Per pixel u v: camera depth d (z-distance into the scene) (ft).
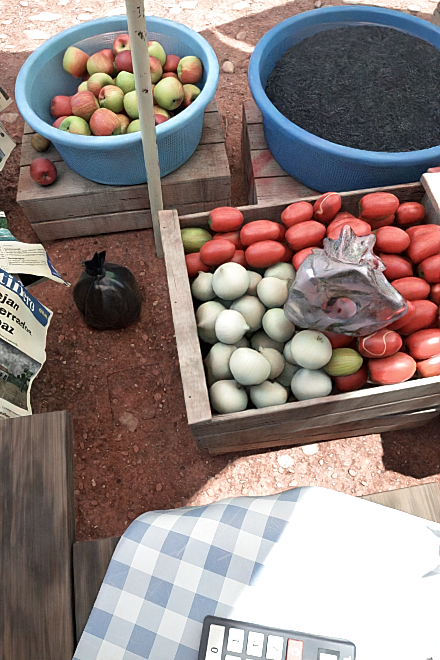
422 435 3.937
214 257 2.903
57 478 1.626
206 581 1.470
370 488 3.757
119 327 4.366
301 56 4.179
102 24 4.289
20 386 2.797
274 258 2.879
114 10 6.762
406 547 1.503
